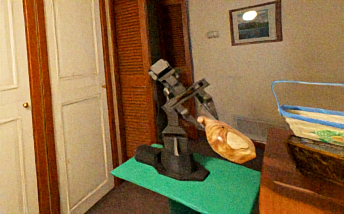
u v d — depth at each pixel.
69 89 1.732
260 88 2.791
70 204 1.665
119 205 1.837
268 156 0.831
